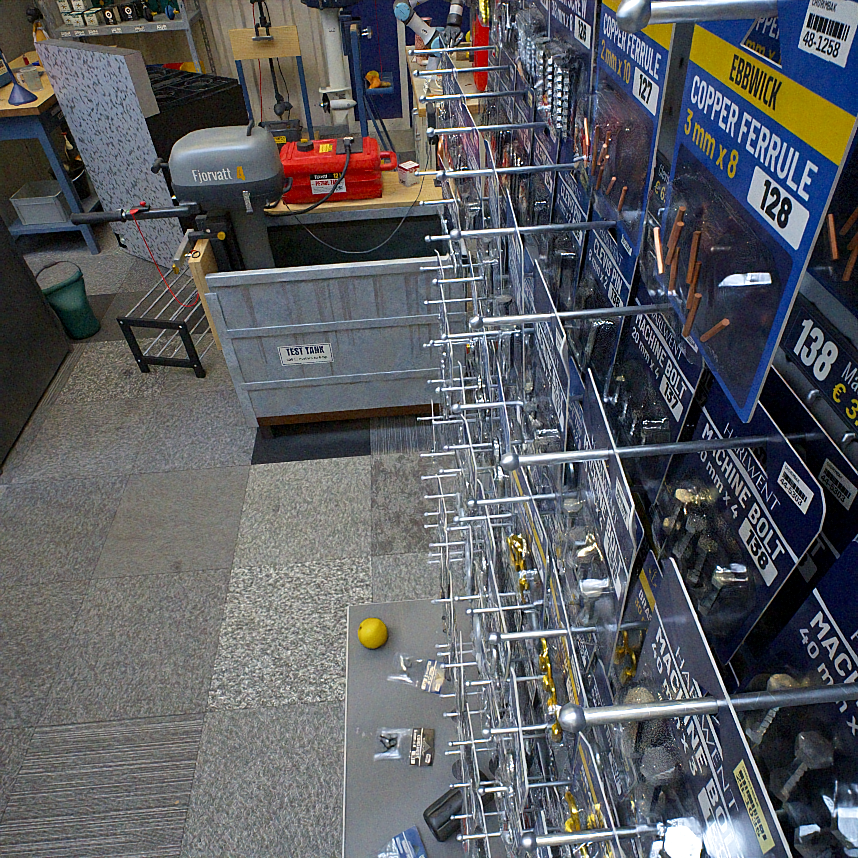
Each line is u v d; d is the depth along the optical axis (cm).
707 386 31.8
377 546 216.7
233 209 205.7
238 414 271.7
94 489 242.4
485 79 294.0
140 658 189.6
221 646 191.5
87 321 316.8
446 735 155.3
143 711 177.6
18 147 418.3
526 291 67.3
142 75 287.3
